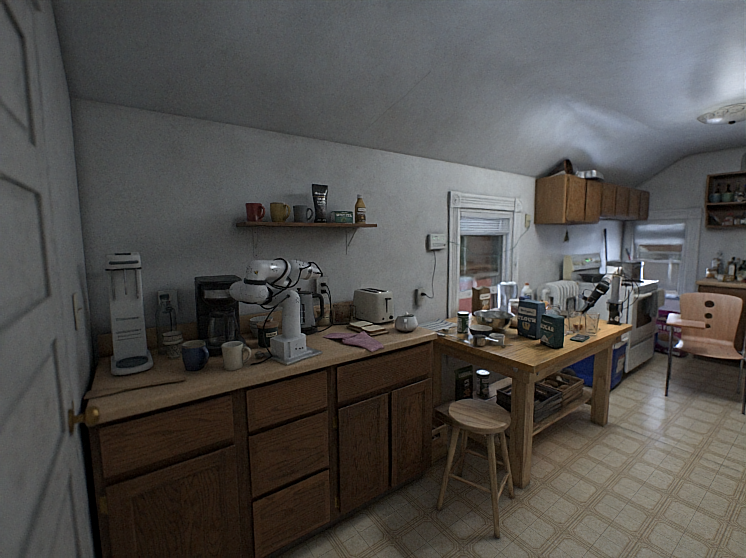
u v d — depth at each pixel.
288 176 1.978
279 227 1.971
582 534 1.638
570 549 1.560
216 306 1.660
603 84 2.290
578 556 1.524
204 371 1.352
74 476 0.913
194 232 1.719
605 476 2.033
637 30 1.684
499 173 3.125
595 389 2.589
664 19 1.597
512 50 1.865
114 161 1.511
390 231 2.444
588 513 1.762
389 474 1.807
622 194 4.002
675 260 4.553
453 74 1.974
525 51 1.876
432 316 2.762
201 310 1.626
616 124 3.061
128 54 1.346
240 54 1.489
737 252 3.993
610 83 2.276
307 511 1.509
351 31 1.561
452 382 2.972
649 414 2.732
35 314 0.687
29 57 0.796
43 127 0.889
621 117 2.927
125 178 1.539
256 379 1.315
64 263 1.024
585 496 1.879
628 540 1.600
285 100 1.761
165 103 1.567
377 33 1.609
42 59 0.932
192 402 1.222
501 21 1.611
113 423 1.090
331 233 2.170
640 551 1.543
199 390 1.200
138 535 1.142
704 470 2.069
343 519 1.740
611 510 1.779
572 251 4.062
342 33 1.556
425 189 2.609
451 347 2.248
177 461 1.208
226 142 1.772
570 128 2.887
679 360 3.900
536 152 3.049
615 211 3.916
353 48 1.636
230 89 1.612
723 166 4.039
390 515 1.767
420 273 2.647
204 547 1.270
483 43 1.793
